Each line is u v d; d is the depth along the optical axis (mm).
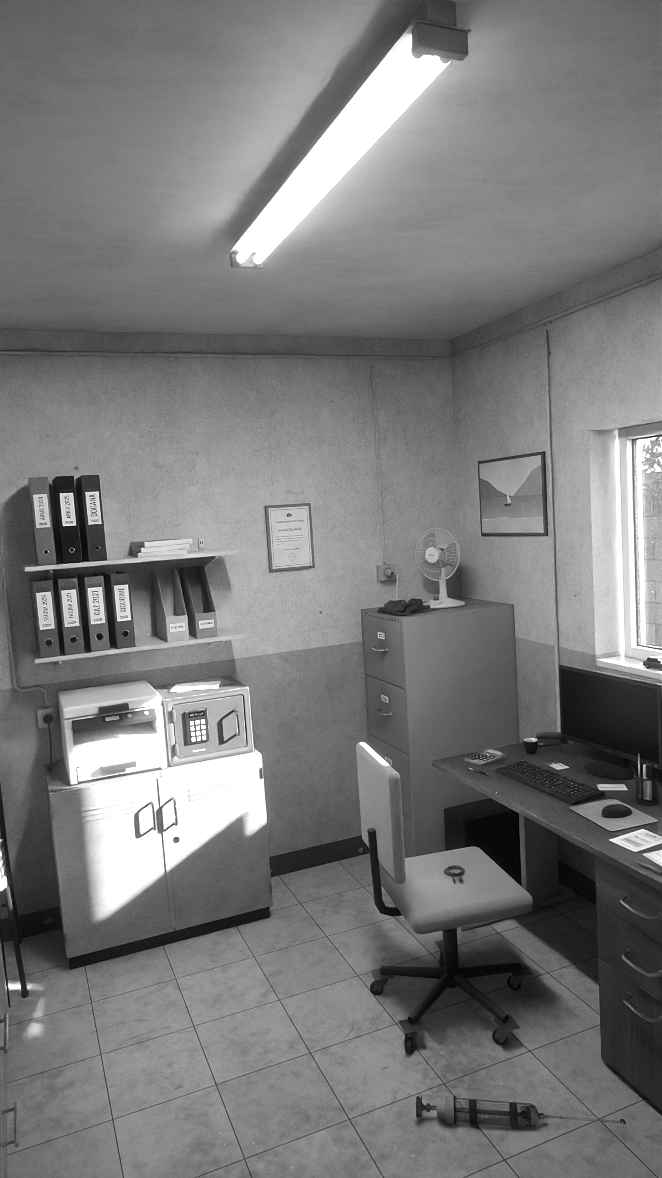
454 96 1688
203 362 3700
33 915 3588
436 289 3191
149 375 3611
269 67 1533
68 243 2407
